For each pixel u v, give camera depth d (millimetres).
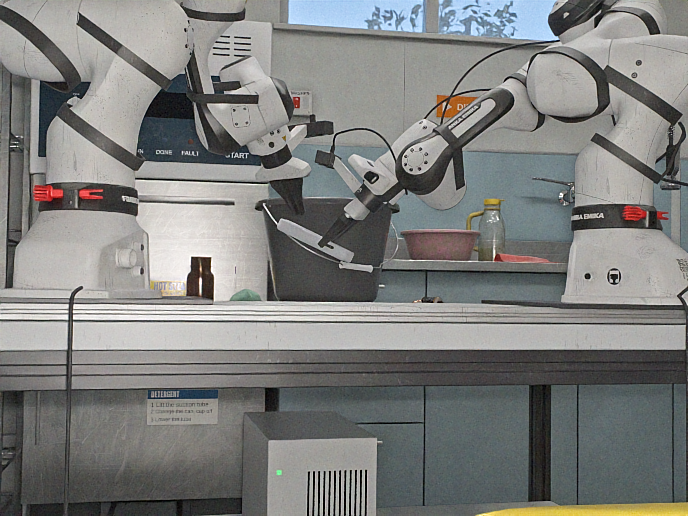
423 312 1139
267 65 2694
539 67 1347
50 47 1121
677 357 1216
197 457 2628
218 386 1076
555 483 2845
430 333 1127
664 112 1279
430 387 2780
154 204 2624
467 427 2798
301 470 1677
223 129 1609
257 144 1746
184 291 2633
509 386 2826
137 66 1121
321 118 3330
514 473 2822
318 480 1684
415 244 2981
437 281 2793
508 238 3446
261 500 1734
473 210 3424
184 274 2634
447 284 2798
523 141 3470
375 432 2745
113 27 1115
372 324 1110
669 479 2915
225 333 1069
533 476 2502
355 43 3360
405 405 2764
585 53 1317
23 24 1122
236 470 2647
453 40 3417
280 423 1871
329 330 1098
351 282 2060
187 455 2623
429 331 1127
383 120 3372
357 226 2046
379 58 3376
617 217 1275
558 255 3466
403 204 3375
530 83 1361
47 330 1024
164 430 2613
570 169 3499
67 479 960
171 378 1063
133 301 1035
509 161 3455
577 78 1314
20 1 1147
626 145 1284
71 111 1118
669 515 250
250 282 2669
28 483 2543
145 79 1136
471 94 3437
